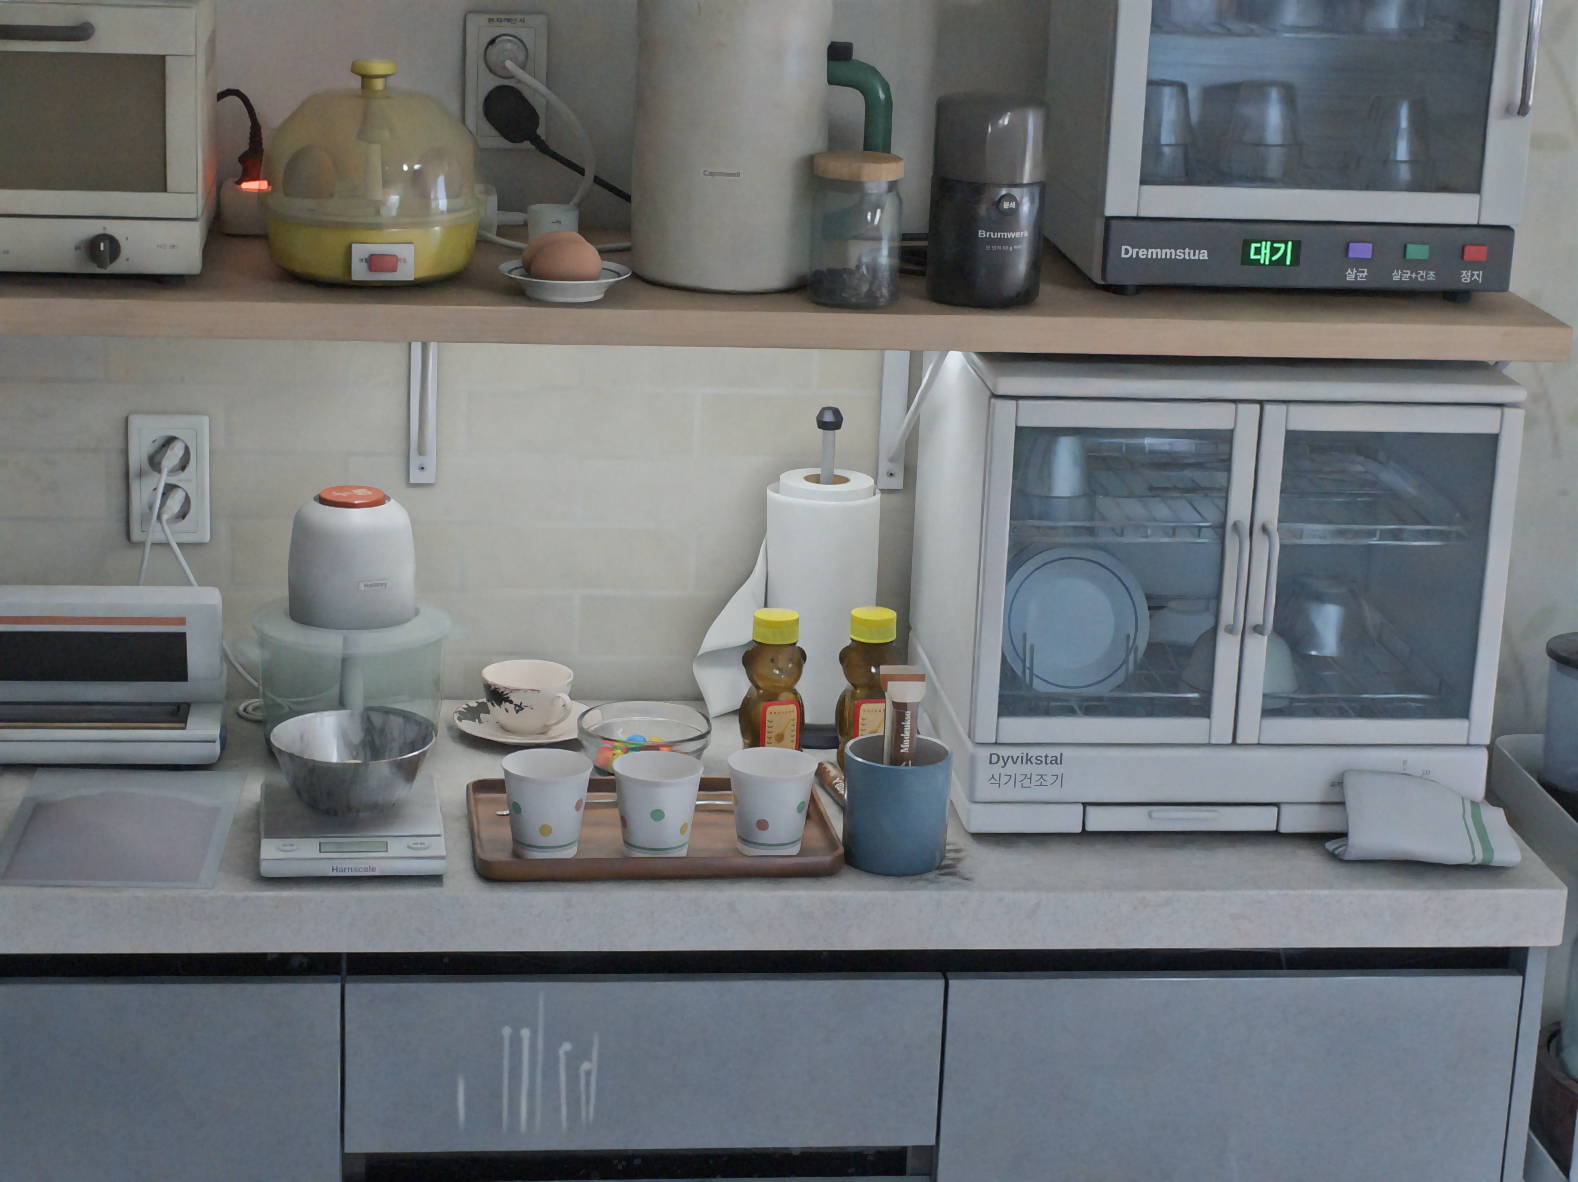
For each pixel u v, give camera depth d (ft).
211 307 8.364
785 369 9.862
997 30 9.647
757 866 8.640
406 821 8.741
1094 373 8.730
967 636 8.983
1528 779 9.944
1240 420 8.738
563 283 8.458
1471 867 8.968
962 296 8.662
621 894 8.523
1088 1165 8.970
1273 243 8.835
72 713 9.423
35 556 9.762
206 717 9.378
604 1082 8.737
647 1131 8.791
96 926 8.382
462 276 8.832
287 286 8.594
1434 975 8.936
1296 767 9.036
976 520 8.858
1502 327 8.773
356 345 9.693
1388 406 8.781
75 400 9.644
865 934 8.631
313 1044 8.611
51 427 9.659
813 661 9.700
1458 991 8.949
